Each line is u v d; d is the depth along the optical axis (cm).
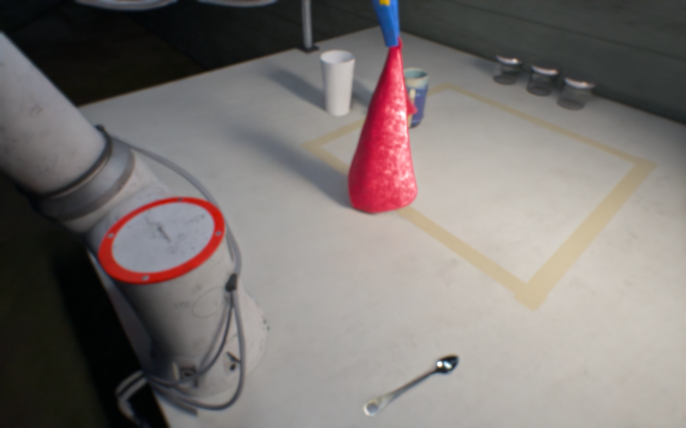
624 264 61.6
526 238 65.8
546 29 115.7
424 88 87.1
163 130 92.0
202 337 39.9
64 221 38.8
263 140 89.1
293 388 46.1
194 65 359.5
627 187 77.1
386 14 49.0
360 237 65.5
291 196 73.7
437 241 65.0
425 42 143.6
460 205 72.3
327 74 91.0
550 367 48.5
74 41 406.3
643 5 96.0
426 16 146.3
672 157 85.8
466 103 105.1
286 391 45.8
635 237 66.3
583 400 45.4
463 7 133.1
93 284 166.9
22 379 135.3
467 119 98.1
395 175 62.9
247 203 71.9
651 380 47.4
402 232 66.6
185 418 43.4
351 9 175.5
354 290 57.1
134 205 40.0
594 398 45.6
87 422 125.0
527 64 124.7
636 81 104.0
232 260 39.8
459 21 136.6
